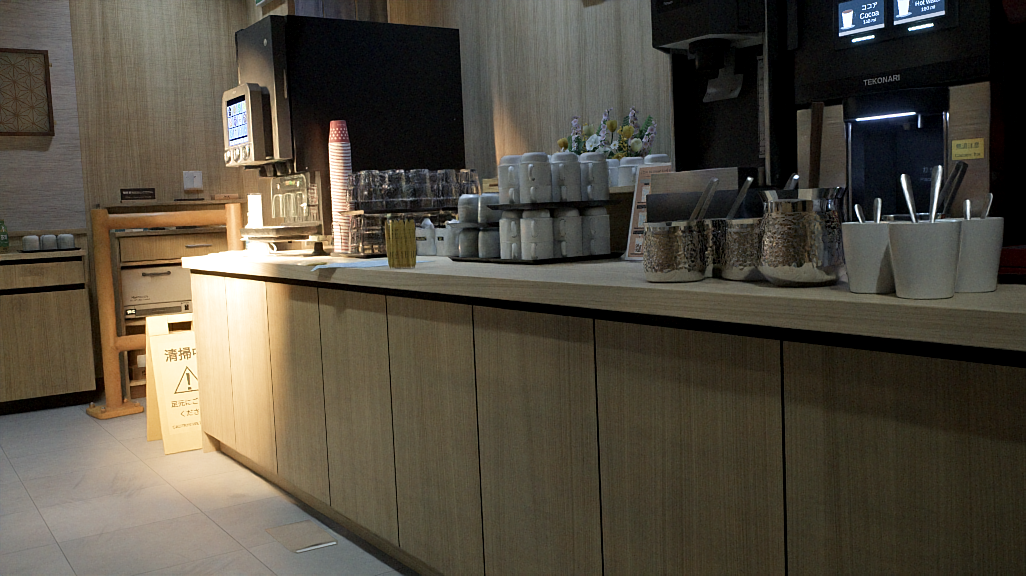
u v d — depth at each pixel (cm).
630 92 308.8
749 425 143.1
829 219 141.4
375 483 257.9
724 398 147.0
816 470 133.3
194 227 553.8
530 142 357.8
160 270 545.2
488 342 203.5
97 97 558.4
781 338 142.3
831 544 132.2
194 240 544.7
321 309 280.0
